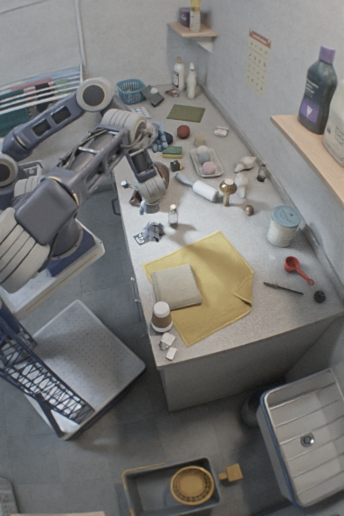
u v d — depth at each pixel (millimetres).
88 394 1556
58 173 473
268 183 1437
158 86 2096
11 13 1407
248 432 1576
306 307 1051
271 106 1279
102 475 1433
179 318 1040
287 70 1069
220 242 1227
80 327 1794
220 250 1205
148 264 1170
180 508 1232
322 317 1024
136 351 1895
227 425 1609
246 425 1602
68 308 1869
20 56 1663
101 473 1440
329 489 880
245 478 1411
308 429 1182
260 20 1109
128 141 581
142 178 933
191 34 1532
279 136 1289
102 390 1571
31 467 1427
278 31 1021
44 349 1705
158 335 1006
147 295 1095
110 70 1938
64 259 857
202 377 1228
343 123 694
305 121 860
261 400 1106
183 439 1568
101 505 1321
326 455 1096
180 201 1365
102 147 536
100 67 1901
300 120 881
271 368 1445
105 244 2395
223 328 1017
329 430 1164
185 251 1203
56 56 1748
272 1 967
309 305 1055
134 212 1330
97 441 1555
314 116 818
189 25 1615
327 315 1028
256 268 1154
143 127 599
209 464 1281
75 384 1587
